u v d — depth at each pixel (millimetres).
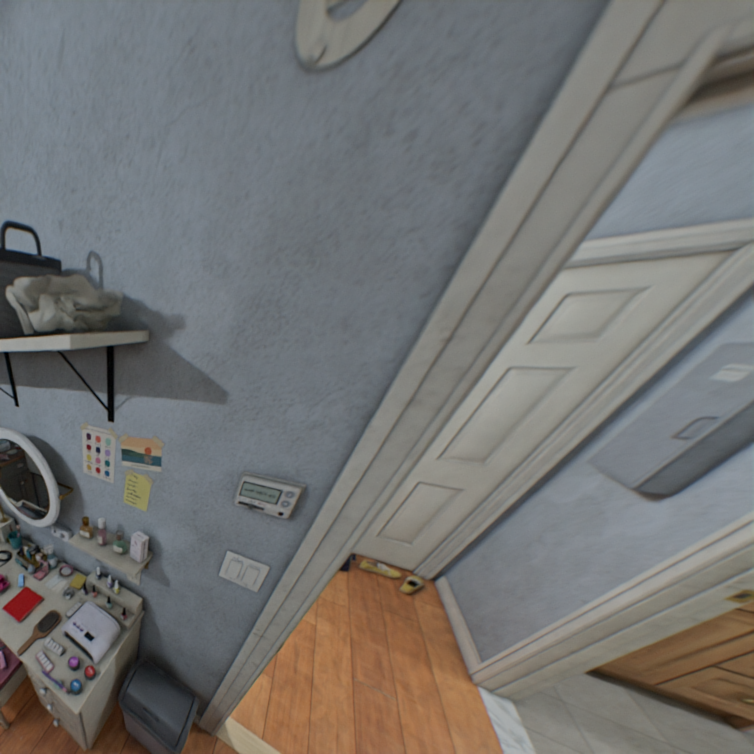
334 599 2005
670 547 1011
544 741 1287
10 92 573
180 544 890
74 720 1025
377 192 358
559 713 1373
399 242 366
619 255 1159
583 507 1334
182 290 548
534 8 259
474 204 322
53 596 1280
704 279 1101
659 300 1169
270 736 1358
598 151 266
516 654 1355
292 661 1653
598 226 1163
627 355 1265
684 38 228
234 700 1098
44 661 1008
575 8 250
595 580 1183
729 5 215
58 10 467
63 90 515
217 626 968
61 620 1169
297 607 716
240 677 1006
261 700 1490
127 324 652
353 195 371
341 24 318
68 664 1010
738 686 1219
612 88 251
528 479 1584
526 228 304
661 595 992
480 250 325
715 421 951
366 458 481
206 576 885
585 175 274
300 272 436
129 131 484
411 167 336
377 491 497
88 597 1219
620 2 233
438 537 1983
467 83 293
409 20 296
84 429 914
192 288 536
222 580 850
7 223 516
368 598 1997
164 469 787
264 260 455
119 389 753
